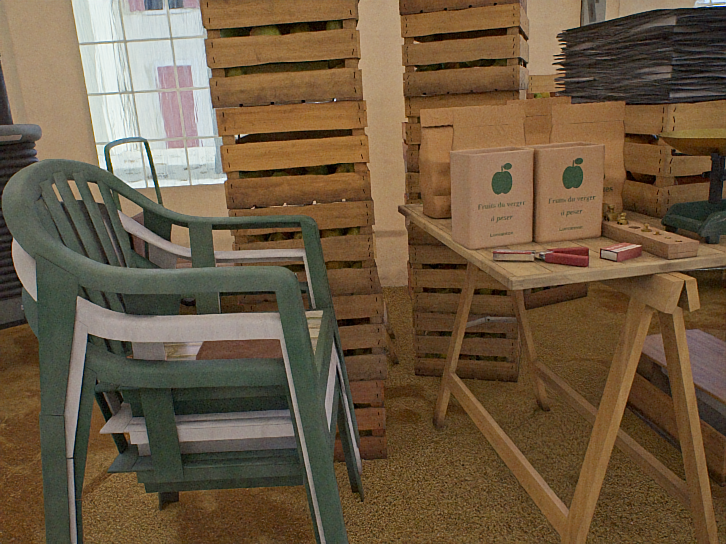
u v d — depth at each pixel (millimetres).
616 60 1603
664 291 1114
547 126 1680
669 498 1655
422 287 2366
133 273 1018
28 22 3270
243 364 1067
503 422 2082
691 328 2769
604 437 1223
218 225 1513
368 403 1886
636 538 1518
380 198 3511
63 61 3321
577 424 2042
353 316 1784
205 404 1193
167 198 3518
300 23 1655
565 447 1917
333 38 1589
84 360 1052
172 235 3575
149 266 1500
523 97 2394
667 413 1896
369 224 1716
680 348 1199
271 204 1699
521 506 1659
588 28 1707
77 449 1088
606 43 1613
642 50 1480
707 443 1725
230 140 1657
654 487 1704
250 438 1212
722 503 1624
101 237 1312
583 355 2560
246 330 1036
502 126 1483
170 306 1571
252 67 1685
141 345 1095
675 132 1365
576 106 1475
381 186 3493
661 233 1227
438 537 1562
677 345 1196
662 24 1426
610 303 3144
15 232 1018
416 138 2234
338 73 1612
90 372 1059
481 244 1311
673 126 1438
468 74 2102
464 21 2061
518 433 2010
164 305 1570
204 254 1482
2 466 2002
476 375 2396
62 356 1042
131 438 1160
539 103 1661
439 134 1632
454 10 2082
